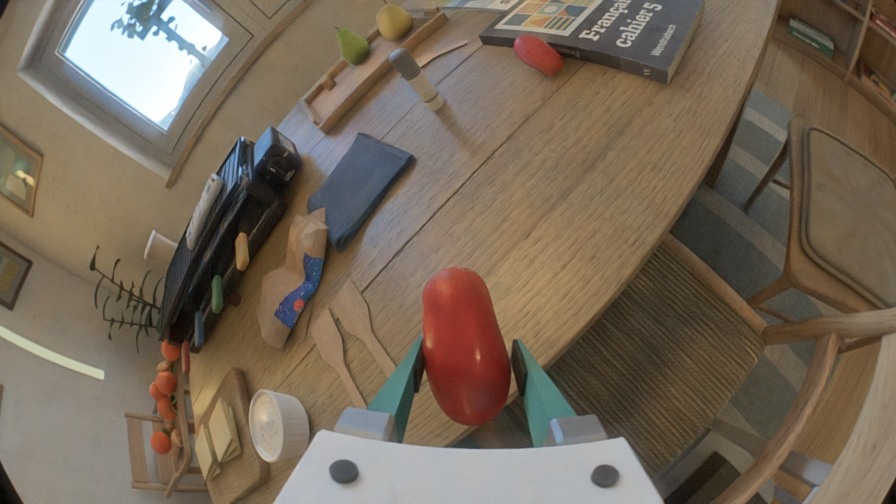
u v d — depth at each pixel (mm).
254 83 978
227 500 275
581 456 51
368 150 405
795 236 291
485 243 265
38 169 356
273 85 1037
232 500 271
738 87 184
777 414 403
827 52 412
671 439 310
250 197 499
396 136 398
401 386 95
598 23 281
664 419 331
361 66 585
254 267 476
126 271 946
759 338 289
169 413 471
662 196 201
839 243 212
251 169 436
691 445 458
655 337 396
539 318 217
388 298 294
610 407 389
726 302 345
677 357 362
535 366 112
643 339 406
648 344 398
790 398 394
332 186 419
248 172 417
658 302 415
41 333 351
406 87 447
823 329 144
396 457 52
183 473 410
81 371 496
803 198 286
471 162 311
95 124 576
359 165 404
